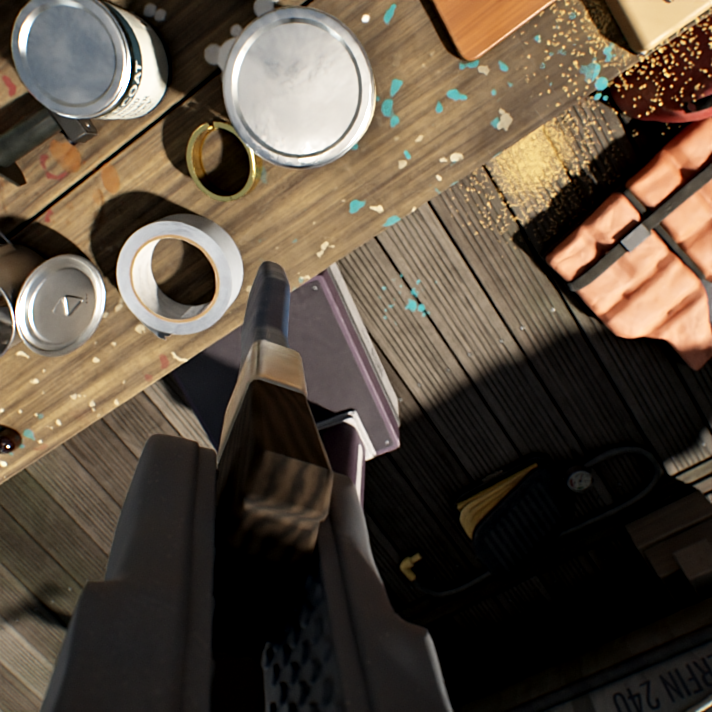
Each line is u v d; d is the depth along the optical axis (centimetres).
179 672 6.1
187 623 6.7
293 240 57.4
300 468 8.5
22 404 64.8
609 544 162.4
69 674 5.7
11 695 192.6
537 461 152.3
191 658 6.3
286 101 42.0
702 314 131.5
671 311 133.2
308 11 39.7
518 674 179.5
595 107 126.2
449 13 49.0
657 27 47.0
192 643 6.5
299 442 9.4
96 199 57.0
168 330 56.3
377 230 56.7
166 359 62.2
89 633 6.1
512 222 135.1
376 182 55.2
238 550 8.0
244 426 10.6
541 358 145.6
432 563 167.3
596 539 162.1
